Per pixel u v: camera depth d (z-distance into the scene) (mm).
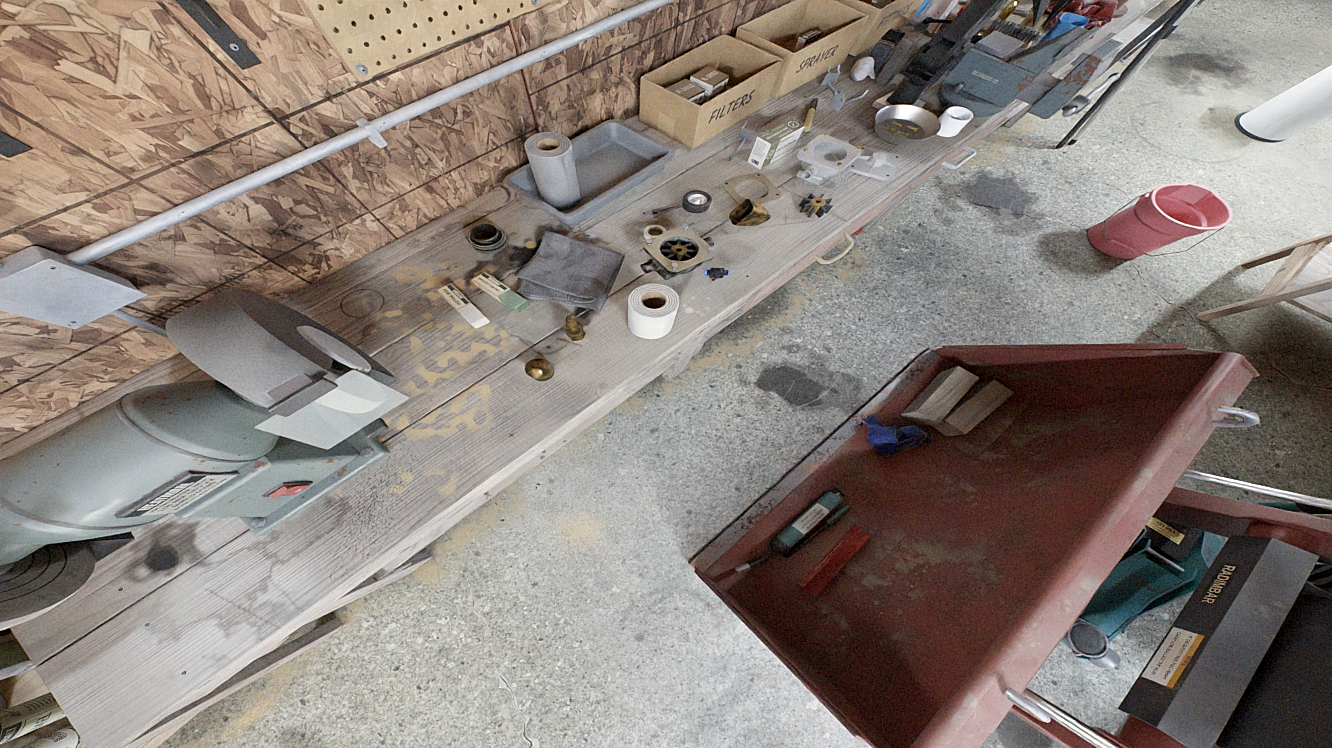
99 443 385
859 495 1369
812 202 843
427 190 781
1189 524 1104
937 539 1245
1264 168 2005
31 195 458
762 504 1354
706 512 1357
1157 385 1130
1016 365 1381
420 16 534
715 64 976
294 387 387
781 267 813
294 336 432
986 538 1128
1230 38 2405
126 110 452
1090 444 1169
